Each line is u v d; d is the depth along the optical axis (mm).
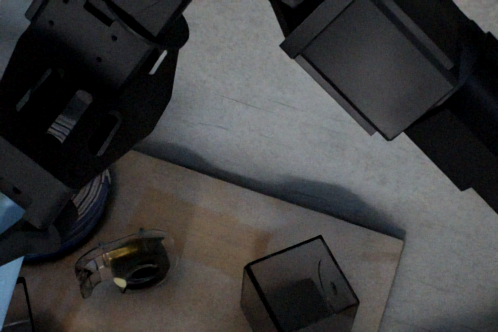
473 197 870
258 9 786
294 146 911
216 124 930
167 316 866
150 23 348
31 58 353
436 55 294
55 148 328
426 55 294
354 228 933
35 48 359
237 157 959
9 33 939
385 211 937
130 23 346
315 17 298
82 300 872
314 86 834
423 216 921
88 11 351
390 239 927
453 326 1058
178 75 892
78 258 899
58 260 897
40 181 320
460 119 321
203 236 920
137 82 388
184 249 911
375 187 913
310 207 980
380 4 290
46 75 425
